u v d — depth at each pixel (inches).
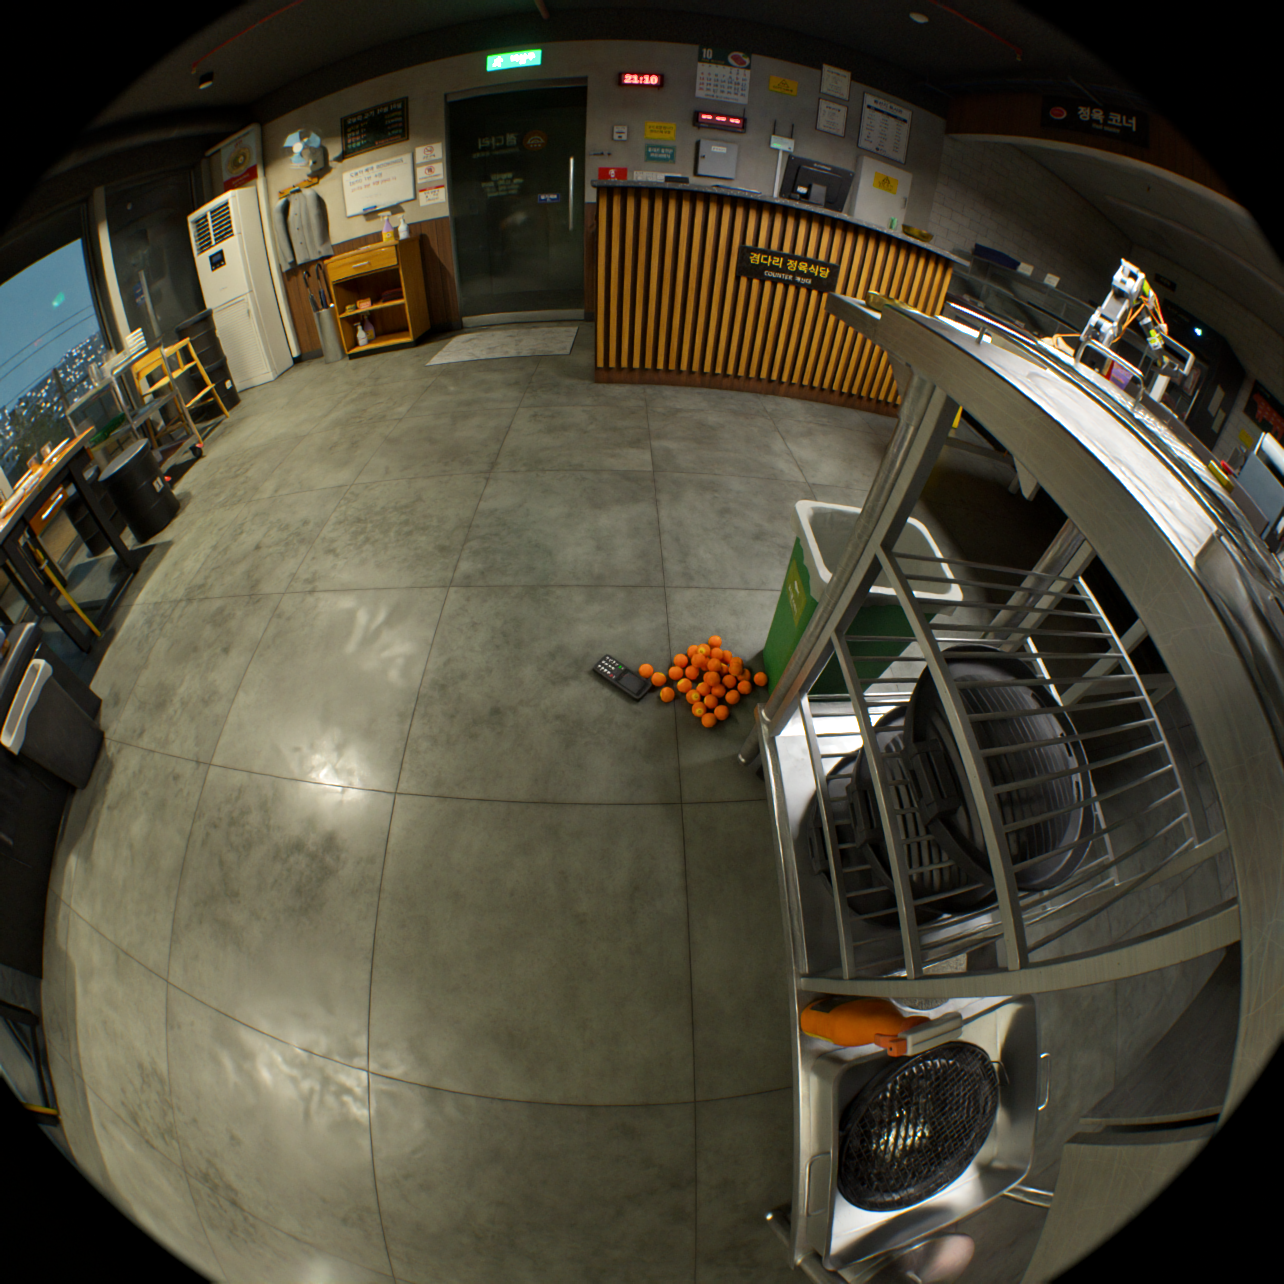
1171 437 5.39
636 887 31.35
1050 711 12.24
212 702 37.69
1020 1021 15.29
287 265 83.26
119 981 16.80
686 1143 19.23
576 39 40.71
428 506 57.54
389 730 37.88
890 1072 16.31
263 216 65.32
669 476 62.89
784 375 81.25
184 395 94.36
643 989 26.75
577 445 67.62
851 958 16.76
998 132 33.26
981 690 18.40
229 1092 15.07
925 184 68.54
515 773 36.37
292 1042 20.31
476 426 72.01
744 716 40.39
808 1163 11.60
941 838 14.45
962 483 71.70
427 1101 19.86
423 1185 14.82
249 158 45.44
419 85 46.13
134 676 38.37
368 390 87.27
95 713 33.89
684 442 69.50
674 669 41.58
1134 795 33.41
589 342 103.59
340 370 100.76
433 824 33.22
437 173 73.34
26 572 24.31
